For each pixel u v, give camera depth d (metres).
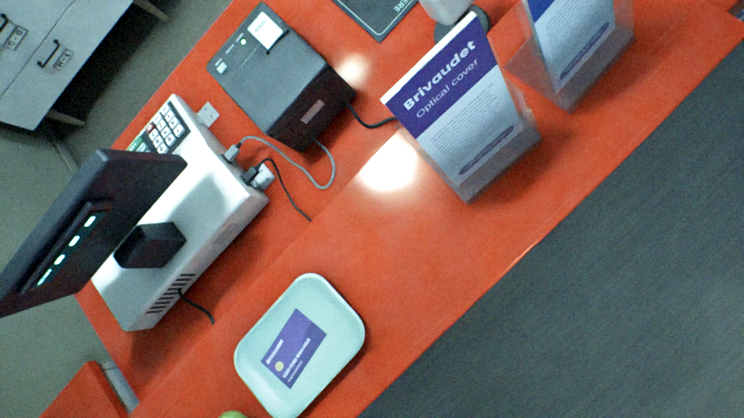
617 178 1.523
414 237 0.593
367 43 0.854
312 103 0.770
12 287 0.612
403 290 0.589
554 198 0.548
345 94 0.818
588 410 1.465
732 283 1.384
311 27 0.895
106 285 0.878
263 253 0.867
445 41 0.388
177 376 0.676
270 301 0.645
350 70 0.858
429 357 1.637
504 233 0.560
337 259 0.622
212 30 0.967
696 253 1.426
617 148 0.534
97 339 1.552
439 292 0.575
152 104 0.993
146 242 0.749
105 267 0.884
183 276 0.857
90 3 1.798
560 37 0.480
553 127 0.558
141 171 0.663
